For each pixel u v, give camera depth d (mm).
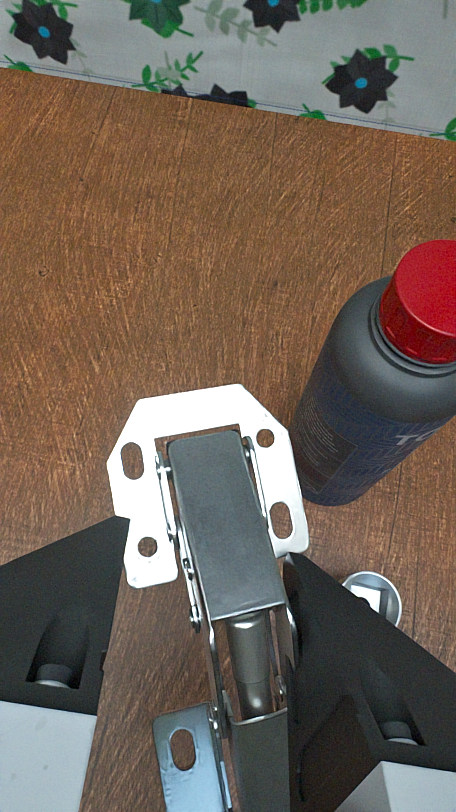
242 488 135
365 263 382
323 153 416
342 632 114
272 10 361
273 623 297
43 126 417
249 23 372
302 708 115
